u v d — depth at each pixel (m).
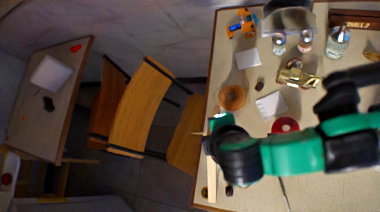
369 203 0.408
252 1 0.708
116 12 0.889
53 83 1.011
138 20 0.933
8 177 1.028
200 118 0.995
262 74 0.625
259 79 0.624
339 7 0.571
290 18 0.561
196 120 1.000
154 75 0.837
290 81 0.554
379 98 0.461
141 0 0.796
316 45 0.575
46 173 1.889
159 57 1.275
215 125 0.284
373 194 0.409
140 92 0.817
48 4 0.856
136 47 1.190
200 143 0.646
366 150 0.136
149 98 0.862
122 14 0.900
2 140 1.503
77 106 1.380
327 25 0.575
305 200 0.479
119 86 0.972
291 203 0.491
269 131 0.570
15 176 1.037
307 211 0.469
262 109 0.594
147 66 0.794
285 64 0.602
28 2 0.831
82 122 1.993
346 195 0.439
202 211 1.290
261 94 0.609
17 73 1.608
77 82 1.013
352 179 0.443
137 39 1.101
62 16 0.948
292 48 0.606
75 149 1.932
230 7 0.763
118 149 0.763
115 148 0.751
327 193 0.461
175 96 1.624
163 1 0.788
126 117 0.790
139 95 0.818
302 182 0.495
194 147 0.965
